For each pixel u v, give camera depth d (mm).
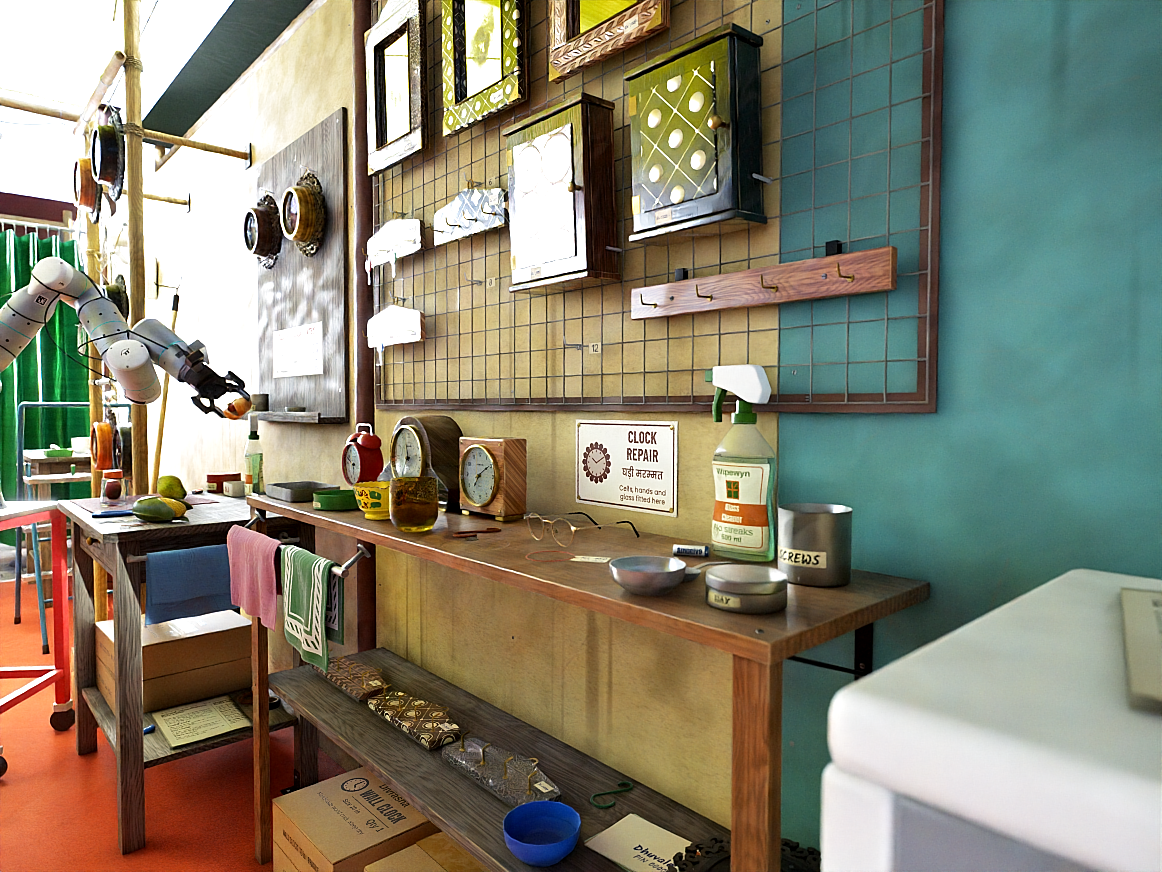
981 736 322
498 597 1499
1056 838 295
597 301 1260
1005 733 320
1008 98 779
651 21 1080
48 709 2495
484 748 1270
